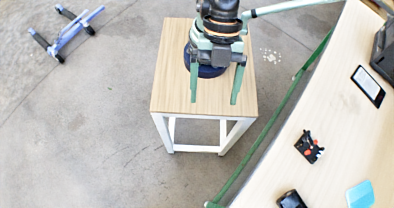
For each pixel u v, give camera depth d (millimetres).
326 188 530
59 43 1671
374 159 568
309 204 511
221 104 740
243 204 509
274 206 508
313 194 522
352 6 893
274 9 581
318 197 519
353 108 641
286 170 549
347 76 695
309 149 554
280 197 509
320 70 695
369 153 576
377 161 565
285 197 483
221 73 779
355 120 622
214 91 759
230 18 326
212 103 740
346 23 823
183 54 764
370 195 513
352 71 707
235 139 1022
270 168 550
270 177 540
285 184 533
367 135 602
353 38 786
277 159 560
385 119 632
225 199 1160
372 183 535
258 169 548
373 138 599
